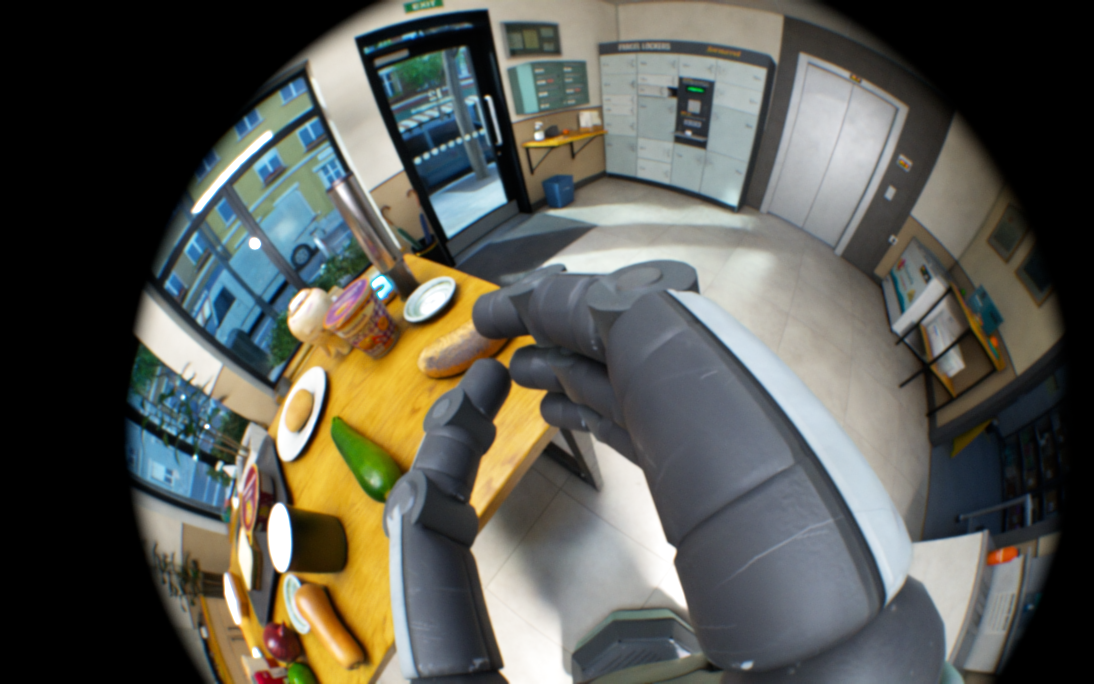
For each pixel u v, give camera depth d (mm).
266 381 918
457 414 75
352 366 332
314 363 354
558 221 2071
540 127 1472
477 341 274
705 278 1665
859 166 963
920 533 846
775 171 1646
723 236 1908
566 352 74
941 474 952
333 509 240
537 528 1117
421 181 1223
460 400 77
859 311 1566
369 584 205
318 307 237
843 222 1631
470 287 368
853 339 1442
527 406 280
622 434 81
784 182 1755
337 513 238
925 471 997
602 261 1770
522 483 1197
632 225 1981
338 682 131
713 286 1630
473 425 81
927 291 885
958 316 707
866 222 1358
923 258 874
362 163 695
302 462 269
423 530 51
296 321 215
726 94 974
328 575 203
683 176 2053
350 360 338
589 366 67
